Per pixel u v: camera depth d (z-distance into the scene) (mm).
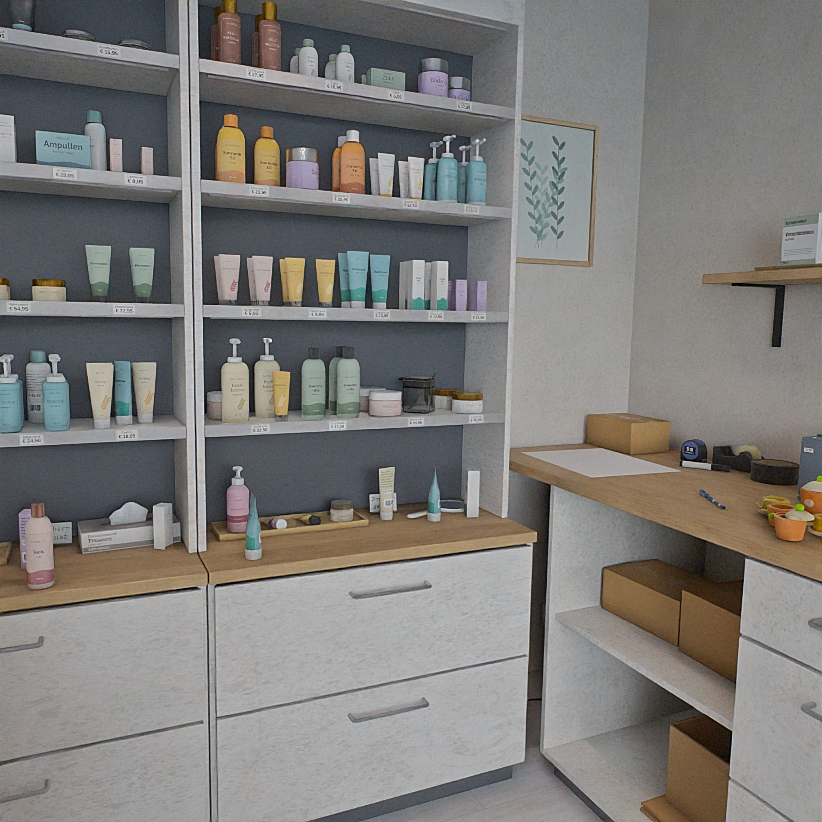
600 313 2507
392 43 2054
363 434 2155
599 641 1885
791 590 1325
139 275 1673
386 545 1827
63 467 1830
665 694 2274
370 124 2055
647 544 2171
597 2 2359
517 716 2014
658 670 1727
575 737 2141
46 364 1734
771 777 1378
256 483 2039
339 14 1879
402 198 1860
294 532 1911
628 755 2073
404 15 1878
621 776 1977
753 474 1947
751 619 1407
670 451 2371
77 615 1511
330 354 2084
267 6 1714
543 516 2506
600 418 2422
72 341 1806
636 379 2558
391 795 1875
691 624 1787
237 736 1685
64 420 1628
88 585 1523
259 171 1816
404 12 1860
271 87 1722
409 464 2229
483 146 2121
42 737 1510
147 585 1562
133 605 1555
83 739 1545
